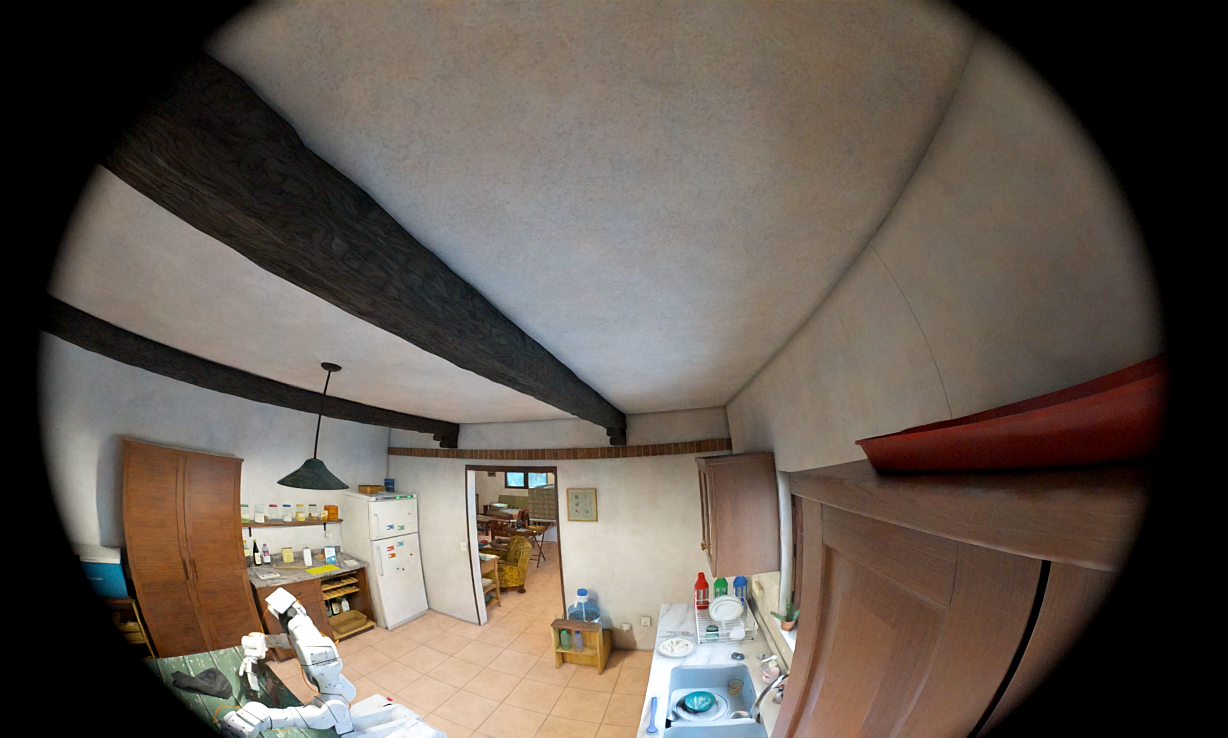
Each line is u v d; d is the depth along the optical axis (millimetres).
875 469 192
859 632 115
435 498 2626
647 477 2272
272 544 1265
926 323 318
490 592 2870
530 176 322
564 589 2052
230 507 896
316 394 1380
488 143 257
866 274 452
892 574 110
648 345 974
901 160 207
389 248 349
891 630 85
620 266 550
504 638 1831
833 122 191
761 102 191
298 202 187
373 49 83
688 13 89
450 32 94
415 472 2788
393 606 1727
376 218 313
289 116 113
